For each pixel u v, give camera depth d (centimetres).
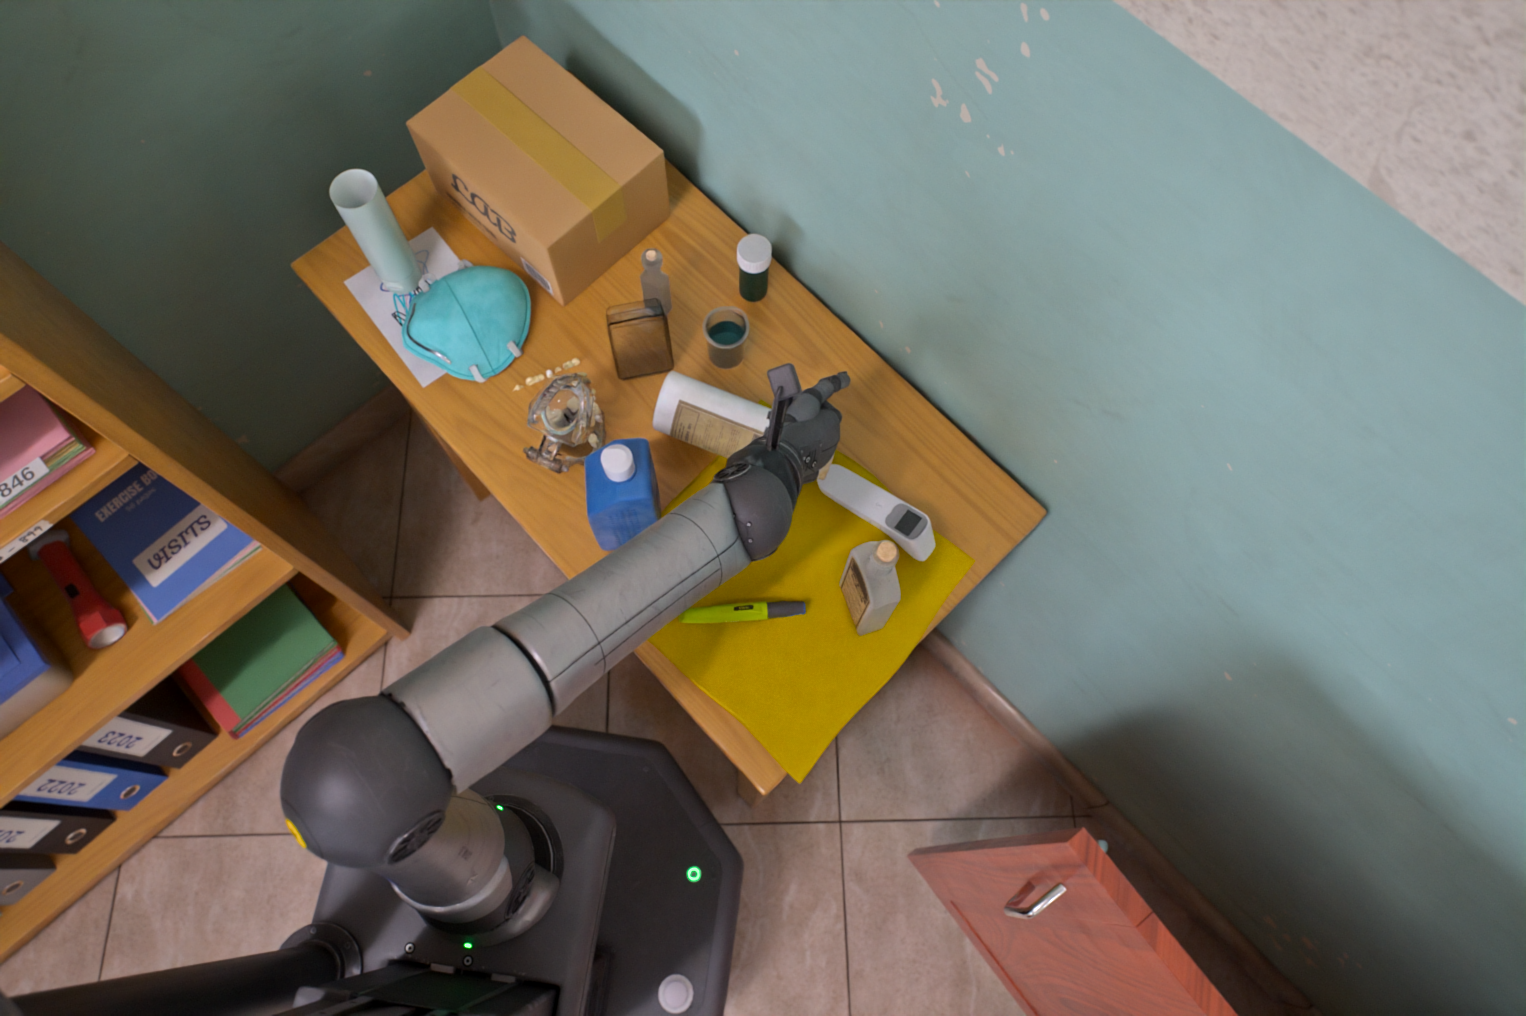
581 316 117.4
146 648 130.7
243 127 125.3
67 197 115.2
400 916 99.2
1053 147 74.6
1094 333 85.5
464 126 111.9
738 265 120.1
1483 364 59.3
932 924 163.8
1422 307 59.9
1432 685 82.0
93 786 147.5
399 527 186.5
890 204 96.3
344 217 104.5
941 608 105.7
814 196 106.4
